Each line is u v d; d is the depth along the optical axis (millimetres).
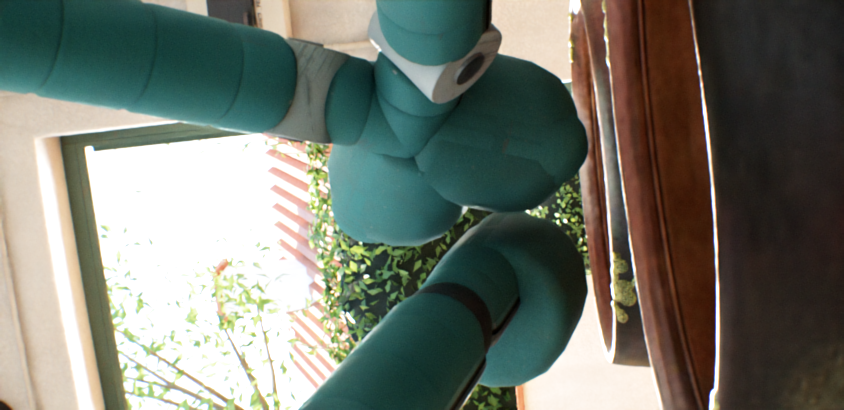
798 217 137
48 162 2881
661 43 249
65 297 2911
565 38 2694
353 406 122
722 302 143
